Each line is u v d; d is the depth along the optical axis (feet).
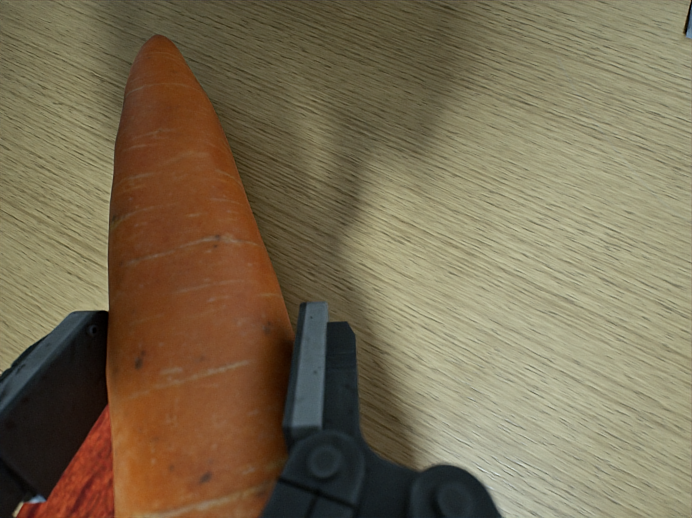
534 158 0.409
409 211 0.416
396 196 0.420
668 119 0.399
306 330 0.270
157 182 0.315
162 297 0.279
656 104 0.403
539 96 0.420
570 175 0.402
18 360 0.271
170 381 0.255
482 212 0.407
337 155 0.436
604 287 0.380
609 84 0.413
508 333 0.384
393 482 0.190
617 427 0.360
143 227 0.302
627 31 0.420
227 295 0.287
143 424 0.248
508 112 0.421
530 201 0.402
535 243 0.395
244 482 0.240
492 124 0.421
